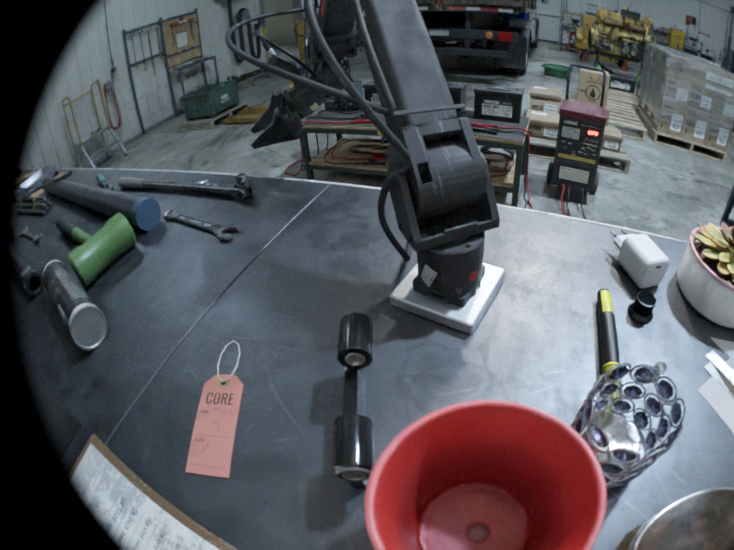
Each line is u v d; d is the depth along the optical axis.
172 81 5.168
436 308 0.344
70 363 0.275
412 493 0.187
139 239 0.473
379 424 0.267
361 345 0.251
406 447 0.166
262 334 0.335
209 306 0.363
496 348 0.323
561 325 0.341
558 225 0.472
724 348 0.297
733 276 0.305
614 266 0.406
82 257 0.358
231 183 0.551
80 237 0.431
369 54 0.266
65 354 0.284
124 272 0.409
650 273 0.359
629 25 5.622
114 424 0.233
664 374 0.286
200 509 0.193
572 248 0.434
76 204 0.618
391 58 0.289
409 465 0.174
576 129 2.181
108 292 0.375
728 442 0.218
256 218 0.501
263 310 0.361
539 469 0.184
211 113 4.299
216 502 0.201
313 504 0.212
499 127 2.324
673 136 3.491
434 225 0.328
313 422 0.266
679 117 3.340
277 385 0.291
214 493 0.206
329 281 0.395
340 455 0.187
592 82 3.072
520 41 5.287
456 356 0.318
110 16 3.263
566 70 6.018
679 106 3.267
